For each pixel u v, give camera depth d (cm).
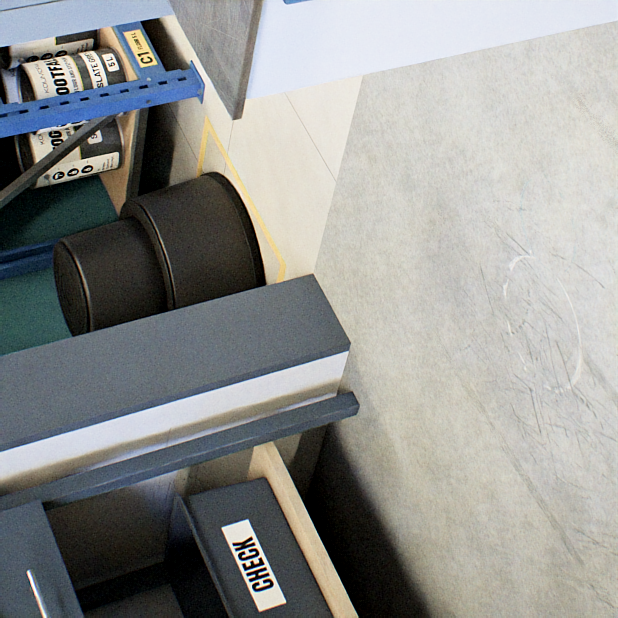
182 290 385.3
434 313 313.0
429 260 310.3
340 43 165.3
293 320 354.5
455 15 170.2
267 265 389.9
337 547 386.0
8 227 445.6
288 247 375.1
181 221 389.7
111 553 375.1
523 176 271.9
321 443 381.1
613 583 272.4
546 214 267.6
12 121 385.6
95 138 423.5
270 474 348.5
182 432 349.2
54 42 421.5
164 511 371.6
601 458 267.6
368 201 330.0
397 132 311.5
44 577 313.5
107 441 338.3
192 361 342.6
